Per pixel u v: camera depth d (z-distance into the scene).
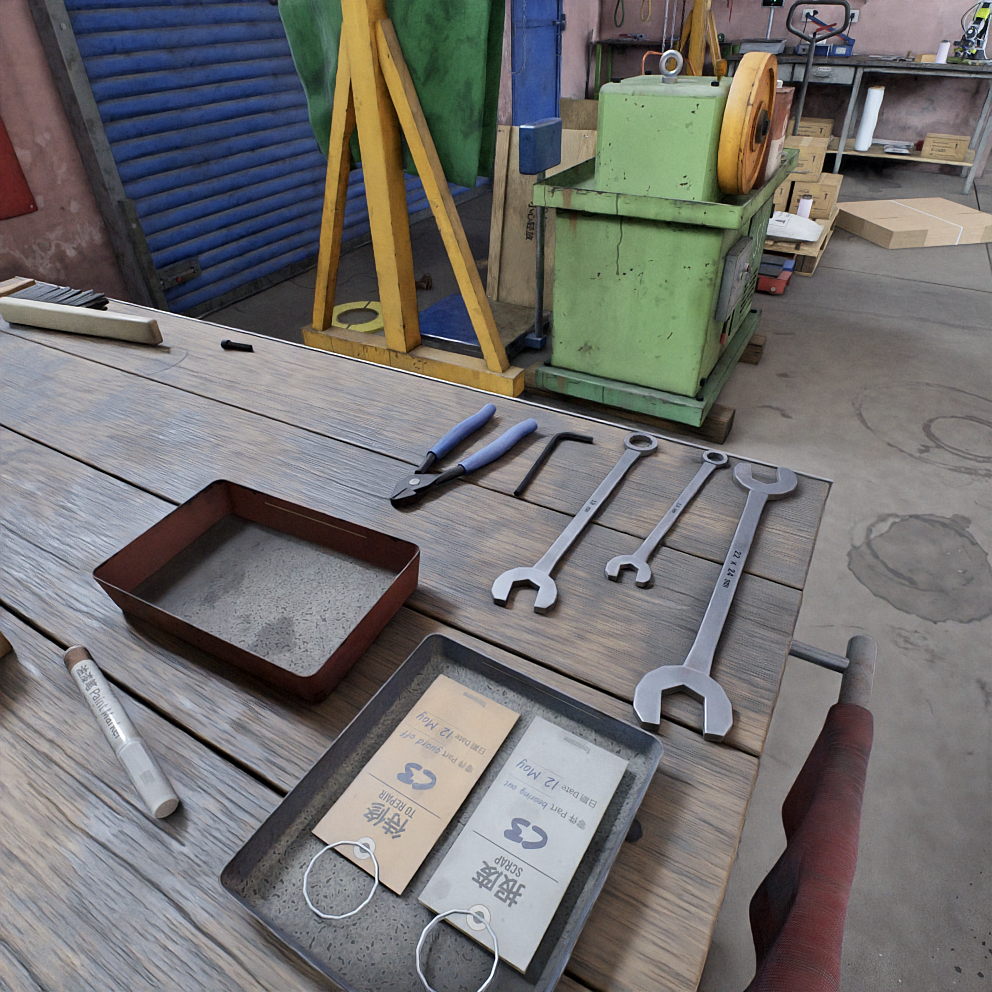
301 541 0.485
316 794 0.325
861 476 1.925
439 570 0.460
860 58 4.709
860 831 1.102
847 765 0.422
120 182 2.525
